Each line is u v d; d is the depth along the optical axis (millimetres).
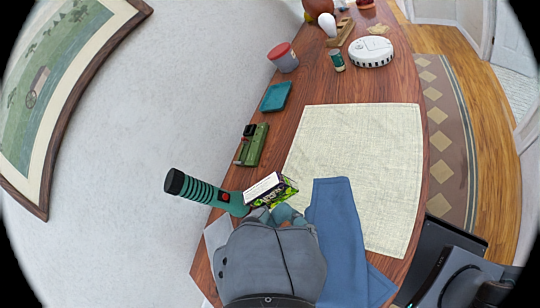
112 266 196
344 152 287
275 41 597
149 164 313
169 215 354
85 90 162
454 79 643
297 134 377
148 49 262
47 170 84
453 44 655
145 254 285
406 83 253
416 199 171
